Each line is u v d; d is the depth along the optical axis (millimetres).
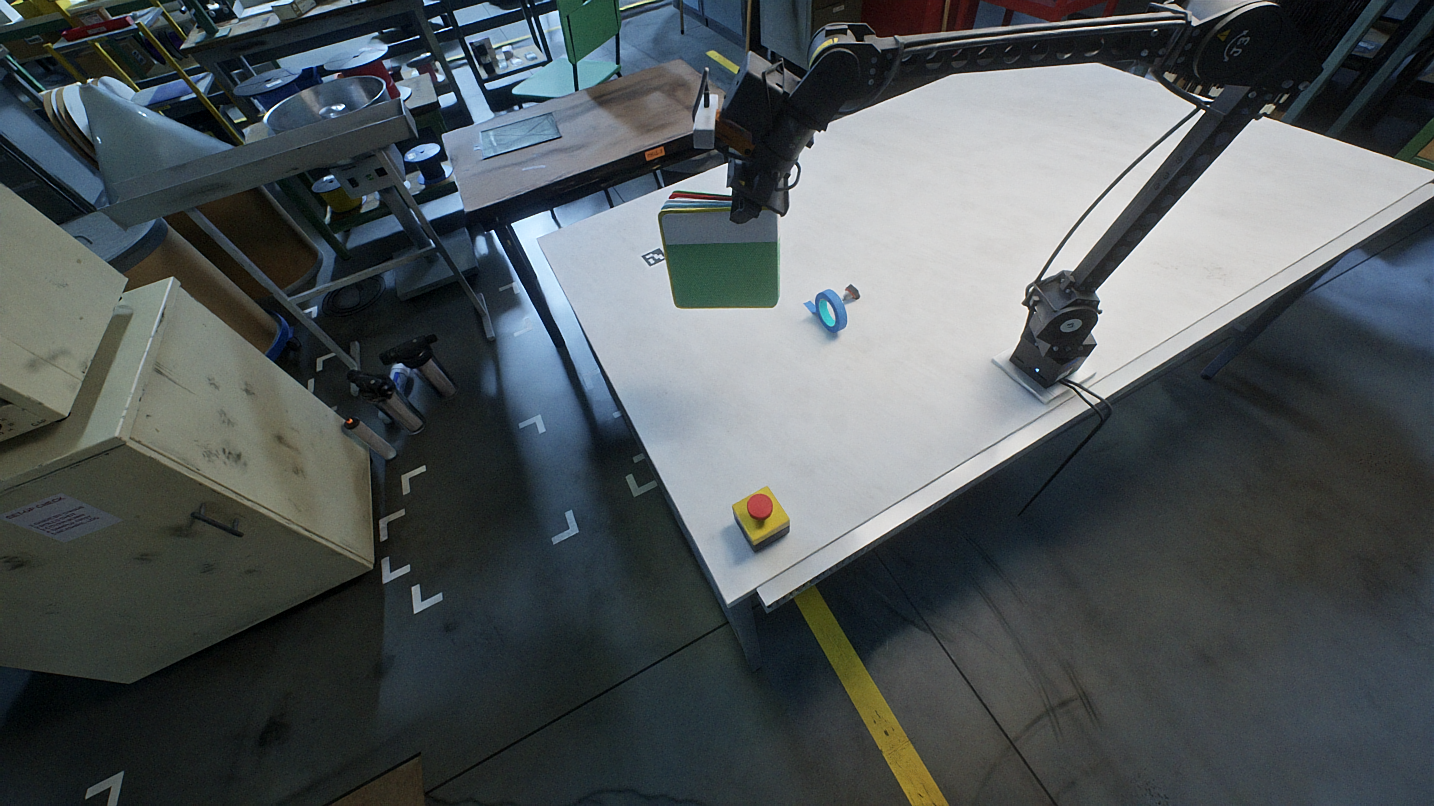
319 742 1379
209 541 1248
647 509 1690
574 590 1553
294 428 1526
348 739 1376
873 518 819
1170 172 637
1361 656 1234
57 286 1059
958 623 1378
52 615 1193
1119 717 1216
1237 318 997
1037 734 1214
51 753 1440
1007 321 1034
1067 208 1229
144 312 1221
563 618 1506
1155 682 1250
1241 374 1744
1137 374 926
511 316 2370
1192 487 1529
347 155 1662
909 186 1359
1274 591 1339
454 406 2068
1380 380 1671
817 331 1077
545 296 2431
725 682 1356
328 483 1569
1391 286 1897
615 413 1951
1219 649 1276
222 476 1188
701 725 1303
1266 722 1180
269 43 3084
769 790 1208
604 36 2186
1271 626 1292
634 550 1608
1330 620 1286
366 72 2376
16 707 1530
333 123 1692
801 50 3316
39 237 1068
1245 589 1349
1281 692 1210
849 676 1331
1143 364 938
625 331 1144
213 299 1997
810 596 1463
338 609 1602
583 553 1622
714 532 832
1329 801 1089
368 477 1809
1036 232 1189
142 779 1374
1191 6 522
